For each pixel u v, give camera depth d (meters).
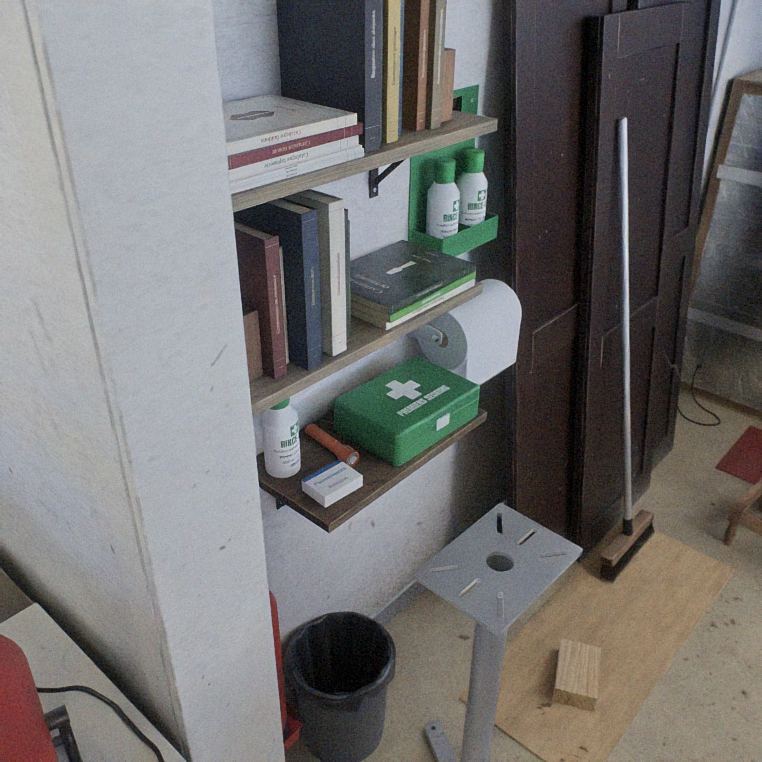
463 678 2.114
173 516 0.923
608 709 2.026
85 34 0.639
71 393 0.912
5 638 0.946
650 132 2.111
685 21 2.073
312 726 1.835
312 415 1.656
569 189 1.947
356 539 1.984
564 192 1.932
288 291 1.217
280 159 1.049
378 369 1.781
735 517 2.493
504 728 1.975
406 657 2.172
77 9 0.627
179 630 1.008
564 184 1.922
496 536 1.400
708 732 1.983
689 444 3.058
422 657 2.172
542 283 1.964
